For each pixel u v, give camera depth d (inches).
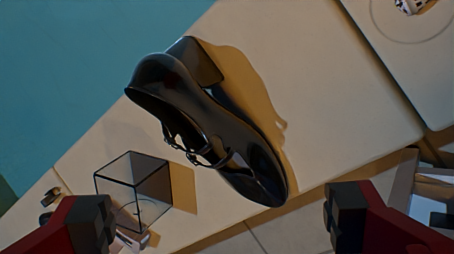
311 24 15.99
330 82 16.49
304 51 16.55
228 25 17.82
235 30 17.74
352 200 4.76
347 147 17.18
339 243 4.84
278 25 16.68
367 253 4.79
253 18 17.11
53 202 30.73
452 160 35.07
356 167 17.39
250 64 18.00
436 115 14.98
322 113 17.17
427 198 31.33
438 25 13.87
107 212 5.15
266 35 17.11
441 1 13.57
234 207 21.69
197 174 22.14
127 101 22.72
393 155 37.46
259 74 17.96
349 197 4.81
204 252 55.78
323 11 15.58
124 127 23.65
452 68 14.15
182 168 22.54
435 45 14.14
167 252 26.10
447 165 35.44
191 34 18.95
